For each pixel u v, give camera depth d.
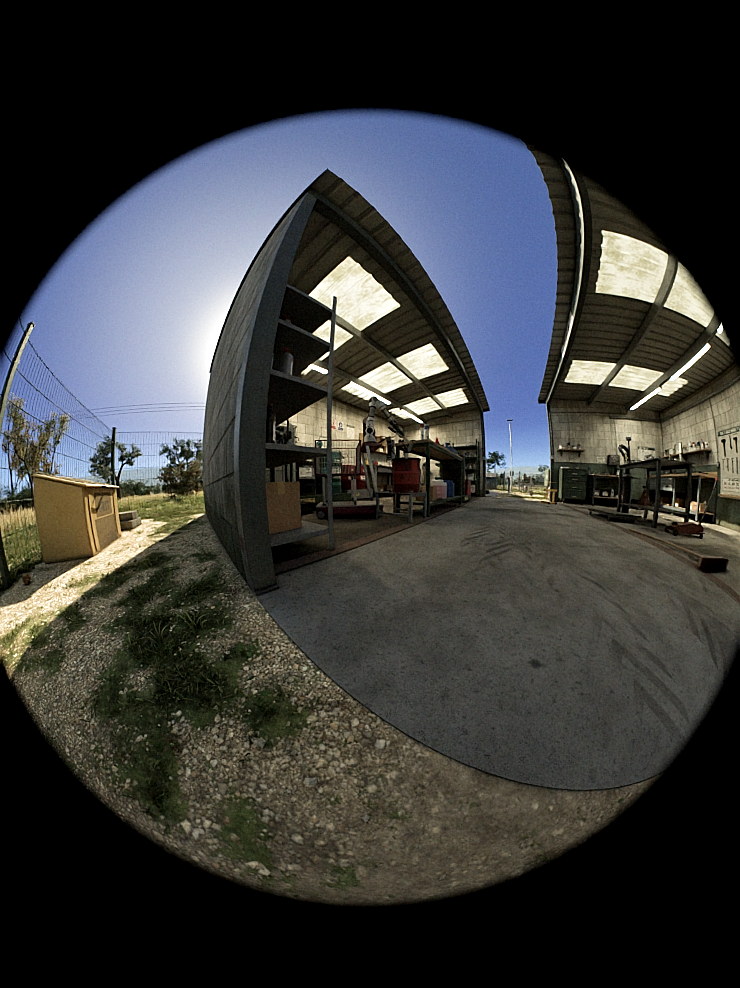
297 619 0.499
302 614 0.525
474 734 0.165
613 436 2.574
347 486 4.542
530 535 1.232
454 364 3.132
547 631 0.343
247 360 0.503
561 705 0.148
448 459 3.540
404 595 0.638
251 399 0.546
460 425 5.733
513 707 0.189
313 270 1.182
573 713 0.120
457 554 0.998
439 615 0.510
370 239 0.824
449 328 2.167
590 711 0.102
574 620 0.339
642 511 1.831
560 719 0.124
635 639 0.161
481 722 0.182
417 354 2.939
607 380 1.771
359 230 0.711
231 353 0.786
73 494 0.421
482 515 2.218
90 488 0.571
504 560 0.851
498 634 0.388
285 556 1.005
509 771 0.084
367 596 0.640
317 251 0.951
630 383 1.437
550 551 0.873
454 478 3.837
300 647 0.391
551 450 3.873
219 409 0.947
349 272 1.284
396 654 0.377
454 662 0.332
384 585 0.715
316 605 0.578
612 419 2.499
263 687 0.261
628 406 1.993
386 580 0.756
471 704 0.223
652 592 0.245
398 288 1.534
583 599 0.407
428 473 2.145
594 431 2.942
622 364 1.157
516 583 0.620
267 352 0.549
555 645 0.289
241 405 0.526
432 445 2.192
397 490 2.001
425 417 6.235
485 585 0.646
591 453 3.105
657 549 0.468
